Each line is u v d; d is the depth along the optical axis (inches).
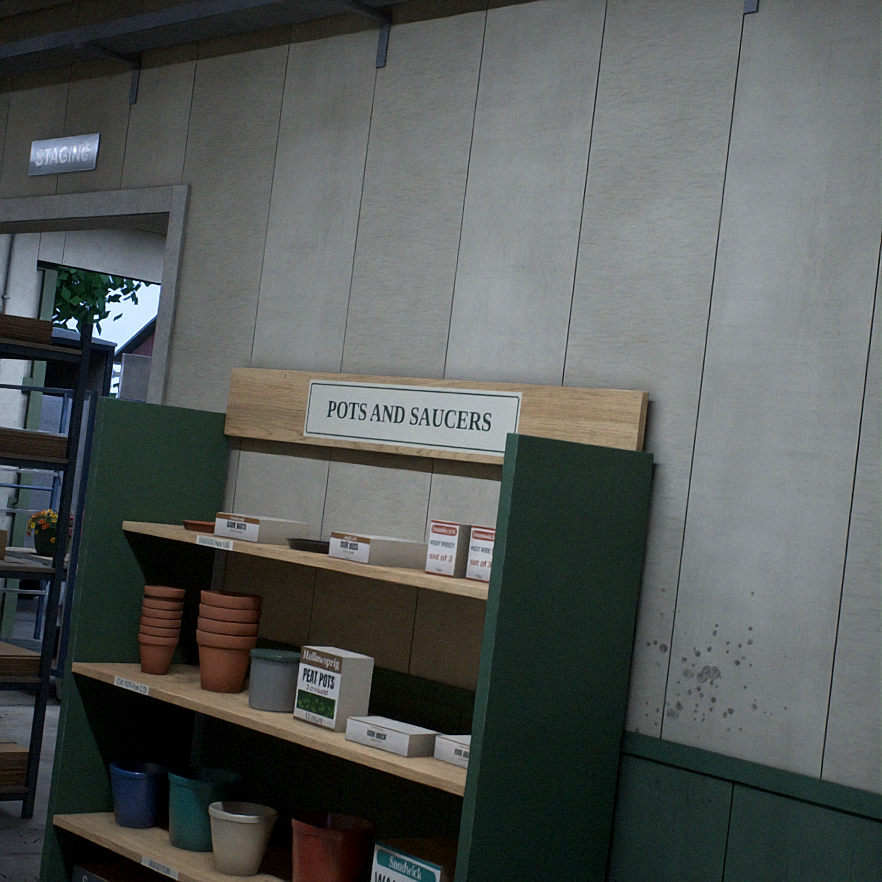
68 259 453.34
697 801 140.12
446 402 164.77
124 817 177.92
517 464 135.45
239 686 171.84
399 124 176.86
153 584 186.40
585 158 156.87
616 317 152.08
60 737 180.55
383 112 178.98
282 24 189.55
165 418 186.11
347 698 154.91
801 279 137.85
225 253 197.44
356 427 174.30
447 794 161.59
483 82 168.09
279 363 187.73
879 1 135.09
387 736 147.24
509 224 163.34
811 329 136.64
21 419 455.95
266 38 195.84
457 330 167.18
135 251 466.64
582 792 142.81
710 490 142.41
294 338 186.21
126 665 182.82
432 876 142.57
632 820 144.91
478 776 134.76
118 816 178.39
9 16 241.93
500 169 165.04
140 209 210.80
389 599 170.46
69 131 226.70
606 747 144.43
